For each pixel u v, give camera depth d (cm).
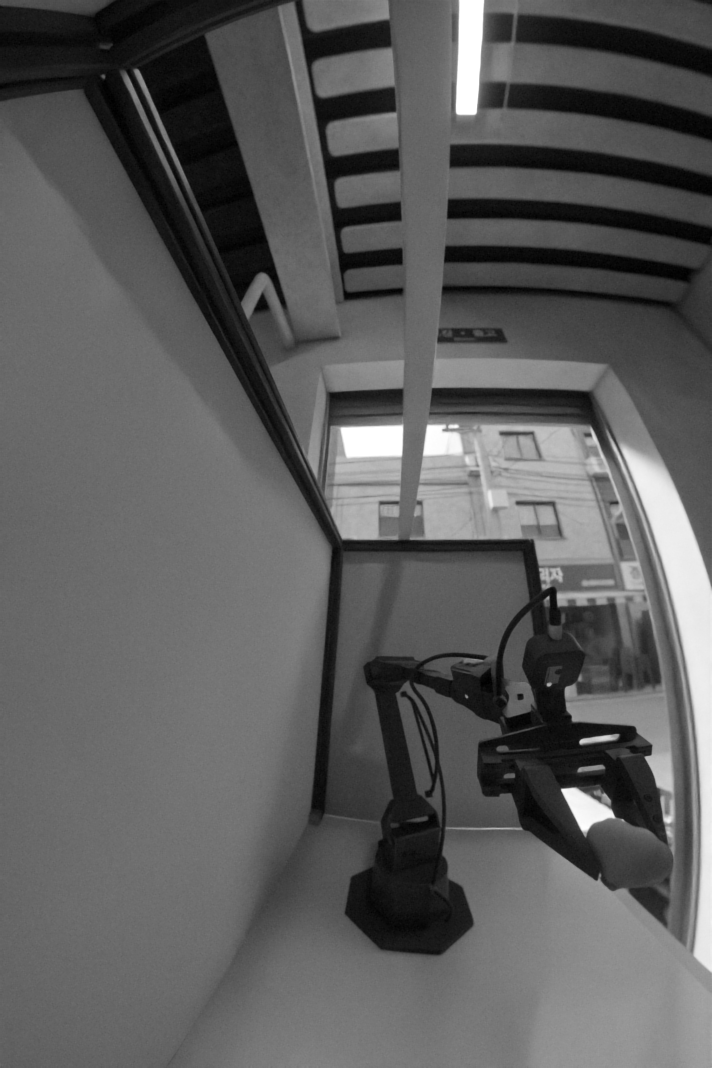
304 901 32.5
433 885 29.4
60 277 11.8
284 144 59.4
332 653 75.5
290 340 119.2
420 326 27.8
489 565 79.9
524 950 20.7
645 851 8.6
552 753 18.9
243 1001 15.7
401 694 57.0
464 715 64.9
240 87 46.0
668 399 81.4
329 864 42.0
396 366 111.9
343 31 46.0
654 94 39.0
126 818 14.5
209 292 23.7
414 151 14.5
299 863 41.7
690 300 91.7
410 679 45.3
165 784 18.6
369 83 57.8
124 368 17.2
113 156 12.6
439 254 21.1
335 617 79.5
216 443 29.0
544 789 15.2
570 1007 11.8
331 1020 14.4
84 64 6.8
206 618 26.7
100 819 12.7
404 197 17.4
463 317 116.1
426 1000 16.2
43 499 12.5
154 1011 9.9
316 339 123.9
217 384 28.7
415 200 17.5
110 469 16.7
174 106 62.8
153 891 14.6
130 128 11.4
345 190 90.6
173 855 17.5
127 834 14.2
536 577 73.2
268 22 33.1
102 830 12.6
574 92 49.2
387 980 19.2
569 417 109.8
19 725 10.0
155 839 16.3
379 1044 11.7
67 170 10.2
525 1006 13.4
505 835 48.3
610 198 72.8
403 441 45.6
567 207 83.5
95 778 13.2
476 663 36.8
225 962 19.5
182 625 23.3
